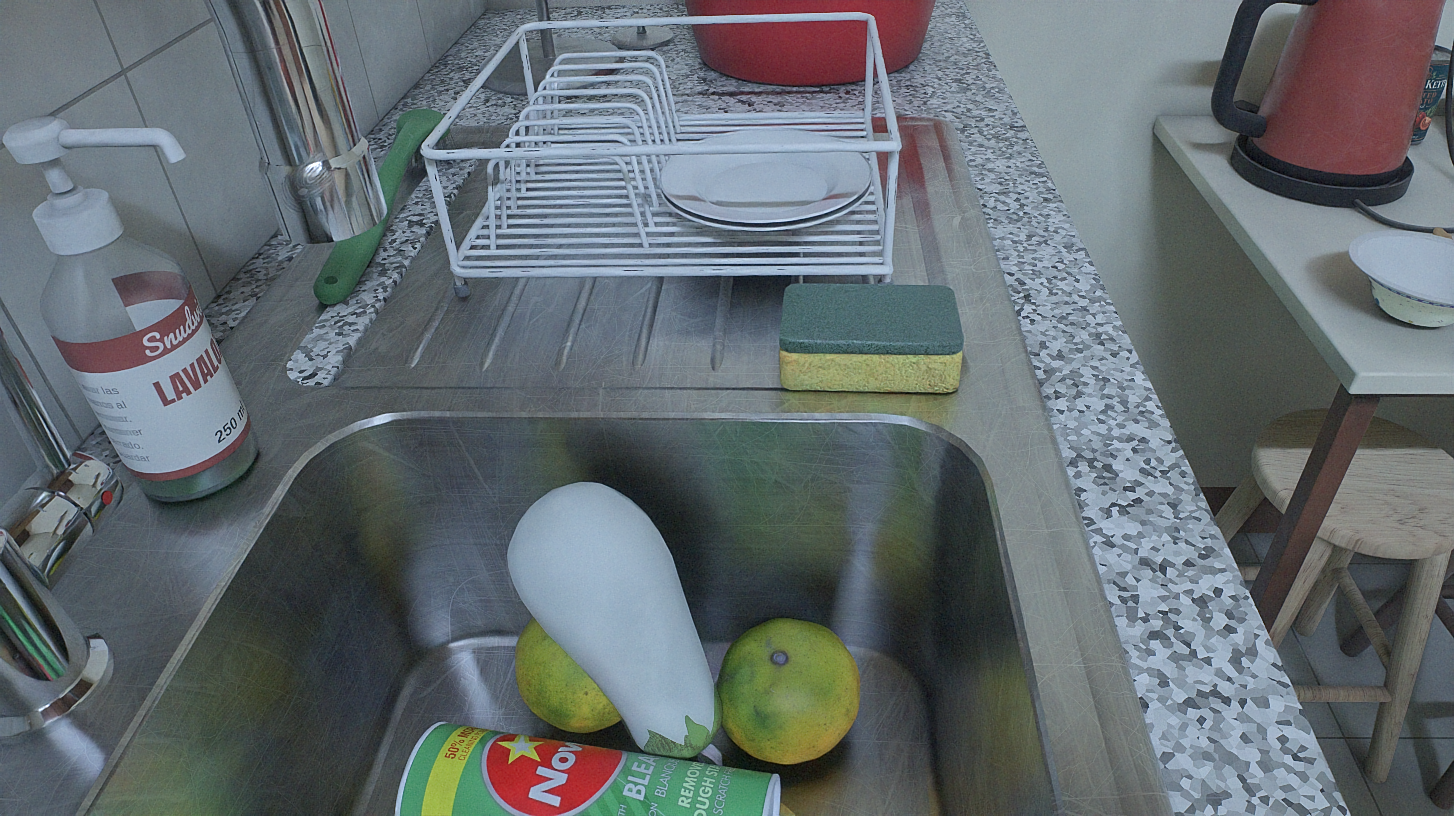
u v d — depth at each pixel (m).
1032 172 0.706
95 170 0.502
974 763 0.427
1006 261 0.602
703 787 0.437
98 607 0.400
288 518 0.461
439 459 0.516
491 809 0.438
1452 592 1.278
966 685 0.453
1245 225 0.934
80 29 0.488
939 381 0.488
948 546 0.491
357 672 0.517
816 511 0.518
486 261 0.589
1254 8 0.915
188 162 0.582
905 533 0.515
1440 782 1.193
